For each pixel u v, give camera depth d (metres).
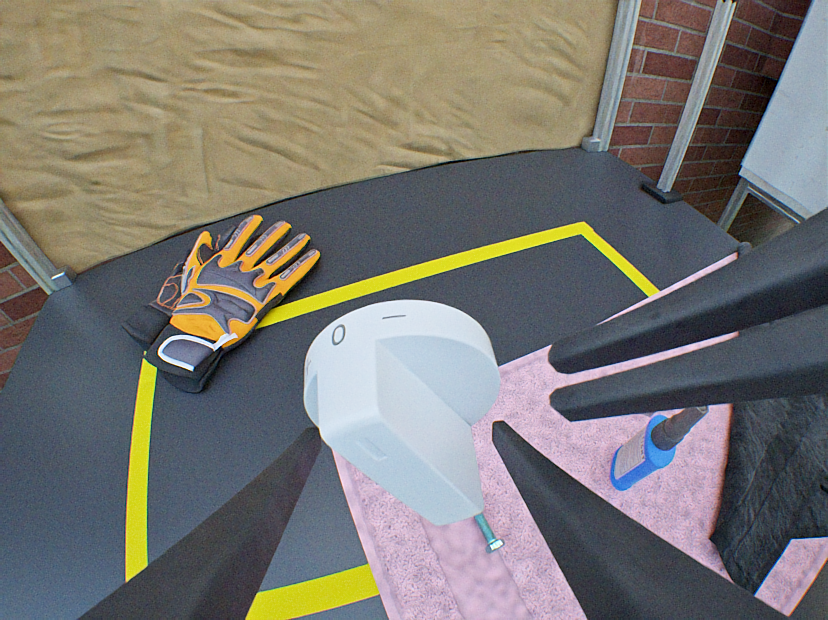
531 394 0.289
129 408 0.285
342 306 0.372
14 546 0.177
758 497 0.192
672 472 0.229
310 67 0.410
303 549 0.211
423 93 0.499
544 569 0.194
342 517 0.229
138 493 0.228
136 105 0.347
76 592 0.165
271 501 0.053
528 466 0.065
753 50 0.739
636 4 0.435
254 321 0.335
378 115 0.498
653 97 0.796
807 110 0.570
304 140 0.487
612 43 0.507
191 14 0.302
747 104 0.909
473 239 0.445
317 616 0.180
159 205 0.459
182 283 0.335
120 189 0.406
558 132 0.631
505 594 0.185
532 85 0.549
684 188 1.142
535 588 0.186
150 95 0.346
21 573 0.164
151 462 0.249
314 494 0.240
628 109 0.807
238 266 0.360
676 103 0.831
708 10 0.617
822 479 0.186
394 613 0.180
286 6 0.340
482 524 0.212
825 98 0.516
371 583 0.196
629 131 0.866
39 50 0.239
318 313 0.367
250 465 0.254
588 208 0.498
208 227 0.505
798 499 0.185
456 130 0.570
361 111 0.483
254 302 0.340
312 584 0.194
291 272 0.373
